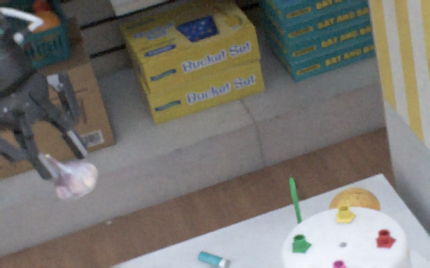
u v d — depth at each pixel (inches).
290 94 122.33
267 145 120.77
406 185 68.17
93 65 132.60
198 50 119.02
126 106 126.56
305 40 121.89
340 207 51.56
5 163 117.88
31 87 53.34
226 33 119.89
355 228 50.94
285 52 123.46
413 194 67.33
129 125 123.12
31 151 52.85
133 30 124.39
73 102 54.31
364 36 124.00
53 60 115.78
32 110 53.21
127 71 133.14
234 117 120.58
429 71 57.35
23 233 116.95
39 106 53.42
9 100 52.69
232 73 121.55
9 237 116.67
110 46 132.06
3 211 114.95
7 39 52.29
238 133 118.91
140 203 119.50
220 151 119.34
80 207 117.49
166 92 120.44
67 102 54.31
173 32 122.28
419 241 62.70
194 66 119.78
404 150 66.21
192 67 119.75
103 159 118.50
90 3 128.69
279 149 121.50
